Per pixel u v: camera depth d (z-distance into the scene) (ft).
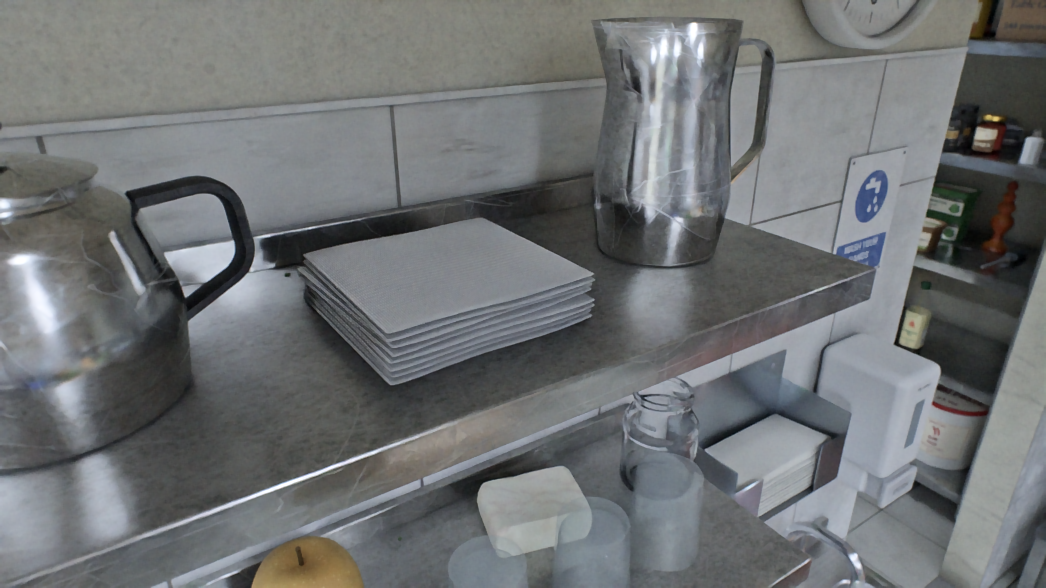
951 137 7.671
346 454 1.109
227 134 1.702
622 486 2.608
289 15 1.695
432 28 1.910
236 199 1.338
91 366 1.055
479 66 2.030
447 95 1.986
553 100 2.211
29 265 0.989
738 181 2.871
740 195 2.910
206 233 1.753
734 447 3.358
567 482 2.434
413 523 2.425
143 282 1.135
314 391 1.281
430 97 1.959
